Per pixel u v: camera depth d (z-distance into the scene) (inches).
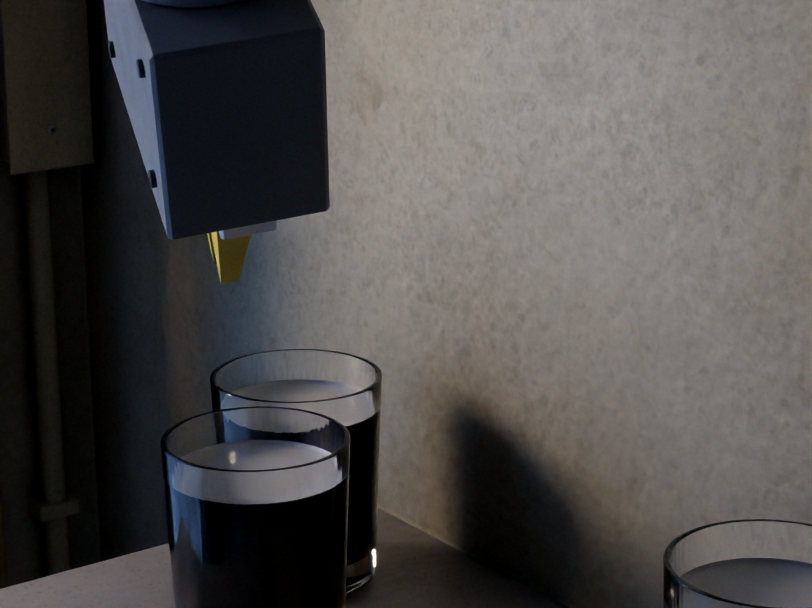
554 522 34.07
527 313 33.70
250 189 23.89
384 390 37.81
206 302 43.10
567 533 33.82
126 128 44.85
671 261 30.47
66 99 44.86
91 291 47.84
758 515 29.81
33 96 44.33
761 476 29.62
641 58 30.24
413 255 36.23
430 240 35.70
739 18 28.38
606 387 32.29
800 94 27.65
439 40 34.44
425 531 37.46
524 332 33.86
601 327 32.13
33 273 46.38
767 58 28.06
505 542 35.37
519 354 34.08
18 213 46.47
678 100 29.72
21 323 47.19
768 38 27.98
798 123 27.78
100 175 46.36
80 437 48.94
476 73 33.73
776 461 29.30
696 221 29.85
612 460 32.48
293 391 35.53
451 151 34.71
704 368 30.26
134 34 23.24
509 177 33.47
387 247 36.89
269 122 23.27
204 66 22.44
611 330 31.94
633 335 31.51
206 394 43.83
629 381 31.78
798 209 28.06
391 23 35.55
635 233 31.05
